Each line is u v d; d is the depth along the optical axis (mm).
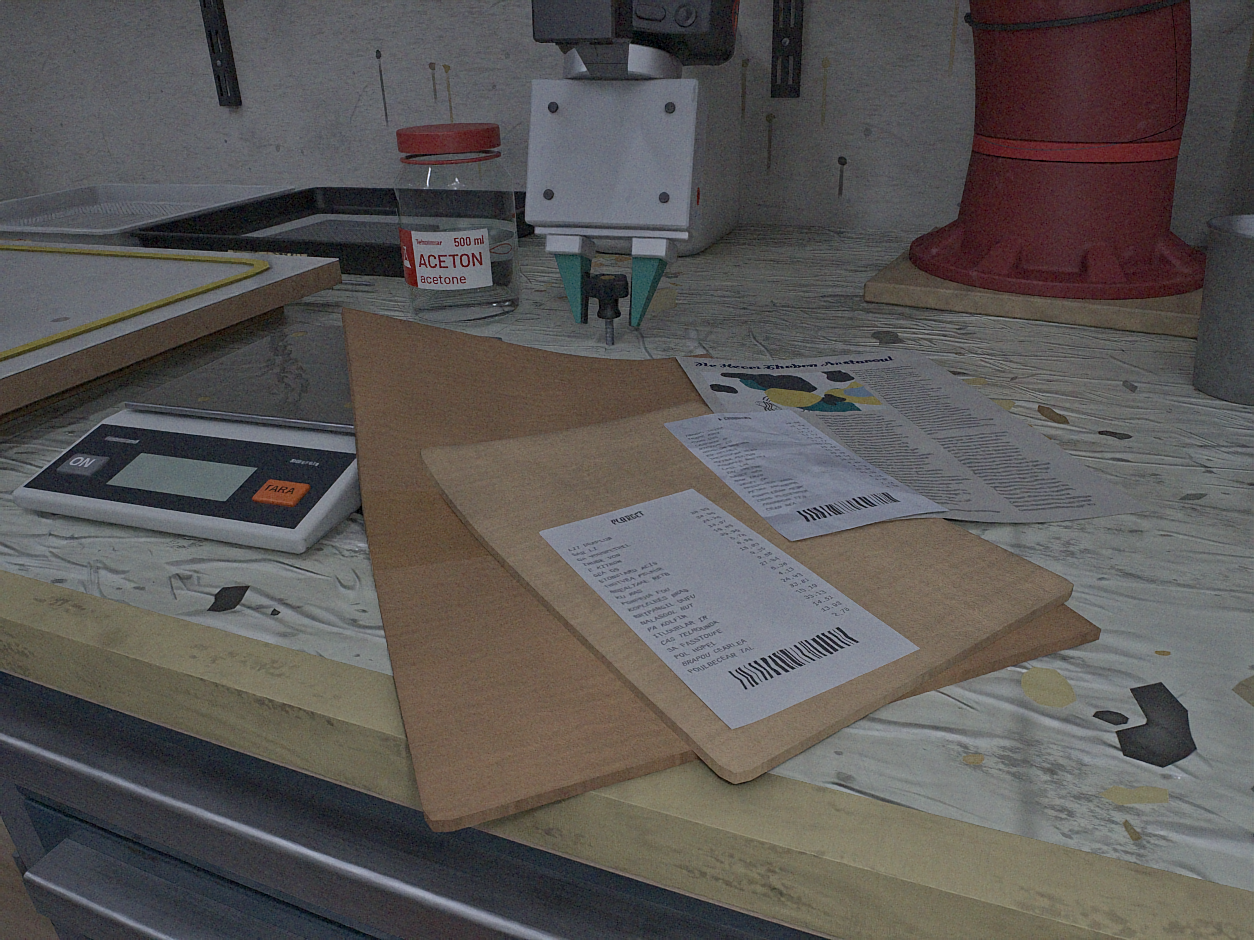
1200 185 773
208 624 305
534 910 265
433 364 434
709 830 221
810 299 652
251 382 439
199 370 459
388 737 255
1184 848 208
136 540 360
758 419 434
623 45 486
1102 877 202
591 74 512
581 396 459
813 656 266
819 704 247
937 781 231
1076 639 277
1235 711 250
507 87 976
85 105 1212
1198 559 322
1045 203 595
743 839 218
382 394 397
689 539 329
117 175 1242
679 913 262
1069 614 287
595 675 268
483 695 261
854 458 393
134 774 319
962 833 215
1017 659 271
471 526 340
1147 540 335
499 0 939
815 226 898
